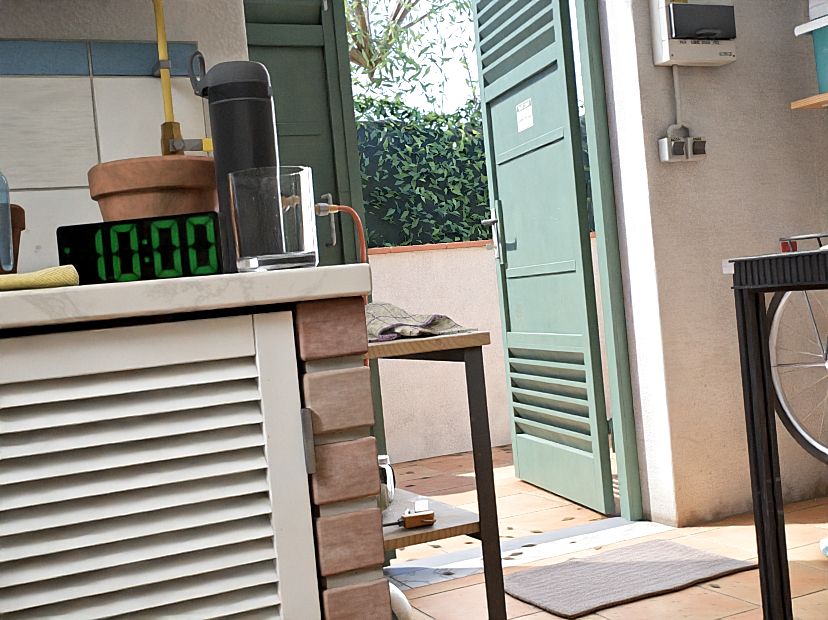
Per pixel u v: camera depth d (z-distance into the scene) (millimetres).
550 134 3674
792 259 1454
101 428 905
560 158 3627
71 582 891
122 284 893
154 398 924
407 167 6039
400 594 2036
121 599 907
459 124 6401
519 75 3867
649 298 3312
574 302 3629
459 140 6368
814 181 3569
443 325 1887
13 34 1408
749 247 3441
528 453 4152
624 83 3328
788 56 3532
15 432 880
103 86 1438
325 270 970
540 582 2818
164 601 916
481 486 1771
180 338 927
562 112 3527
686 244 3328
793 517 3295
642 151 3277
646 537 3214
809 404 3536
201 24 1515
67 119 1417
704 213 3363
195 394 939
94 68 1433
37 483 884
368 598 997
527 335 4040
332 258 3058
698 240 3350
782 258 1472
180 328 927
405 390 5100
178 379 929
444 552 3267
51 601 876
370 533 999
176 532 933
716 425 3365
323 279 969
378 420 3081
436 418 5165
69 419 887
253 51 2971
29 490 878
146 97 1462
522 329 4139
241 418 952
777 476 1609
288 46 3013
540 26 3674
